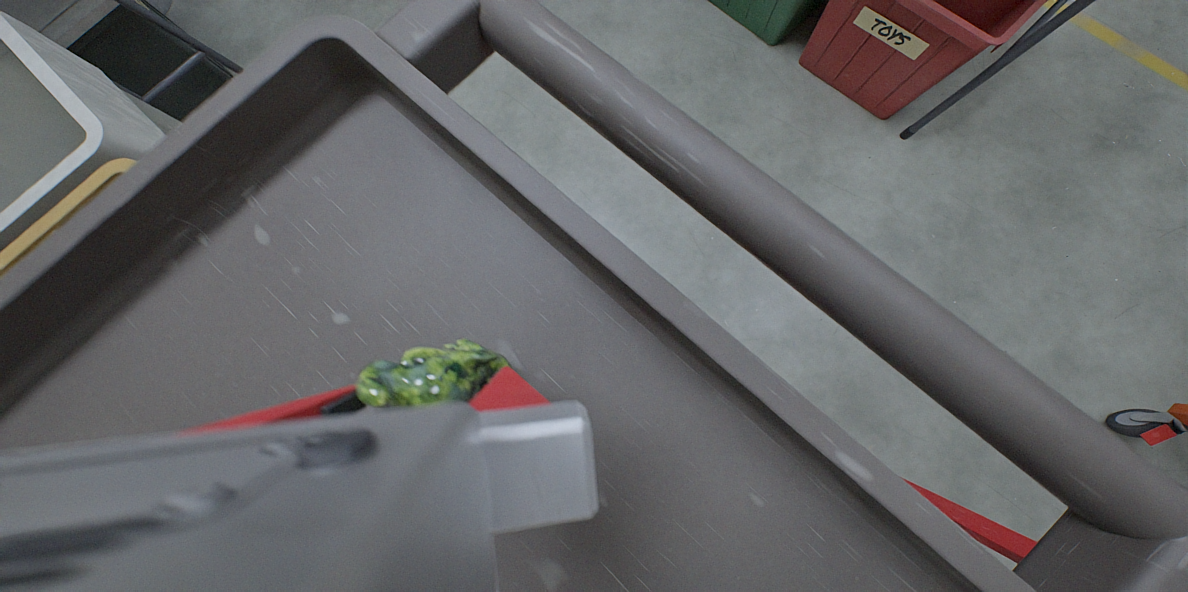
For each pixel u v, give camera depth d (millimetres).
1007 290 982
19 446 167
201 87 1088
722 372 137
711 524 144
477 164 166
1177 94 1027
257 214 176
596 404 153
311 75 166
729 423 149
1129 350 942
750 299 1022
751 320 1013
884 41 891
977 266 995
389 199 173
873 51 931
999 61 801
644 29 1163
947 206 1023
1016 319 970
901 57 897
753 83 1113
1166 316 947
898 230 1023
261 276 171
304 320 167
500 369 129
